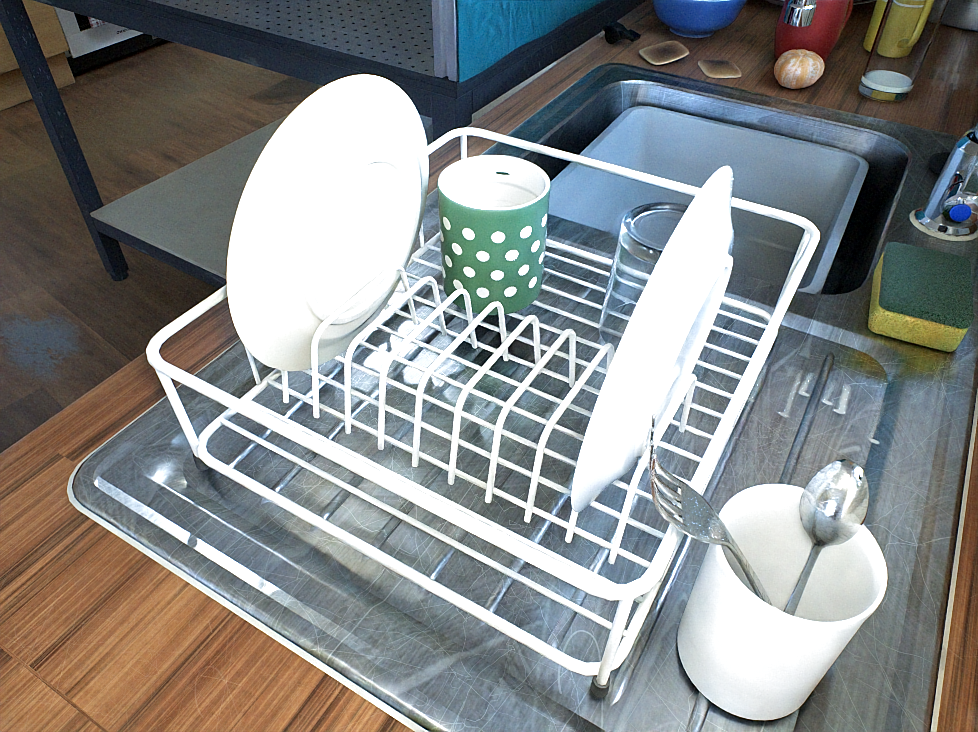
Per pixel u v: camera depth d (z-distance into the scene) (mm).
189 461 482
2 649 382
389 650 382
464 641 392
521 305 558
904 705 362
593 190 893
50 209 2429
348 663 374
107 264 2100
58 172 2616
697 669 363
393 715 359
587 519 451
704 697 369
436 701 361
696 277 322
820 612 369
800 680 329
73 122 2919
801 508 340
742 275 632
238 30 1237
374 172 443
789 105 897
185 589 409
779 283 893
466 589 415
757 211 525
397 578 420
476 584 417
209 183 2096
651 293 300
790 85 930
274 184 385
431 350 533
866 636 390
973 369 544
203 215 1968
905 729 353
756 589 337
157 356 400
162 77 3267
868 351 568
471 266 528
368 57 1123
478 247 515
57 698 364
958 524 446
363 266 475
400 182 473
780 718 364
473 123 858
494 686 368
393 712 360
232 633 390
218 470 450
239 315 408
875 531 439
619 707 367
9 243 2278
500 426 401
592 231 682
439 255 662
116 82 3221
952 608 405
